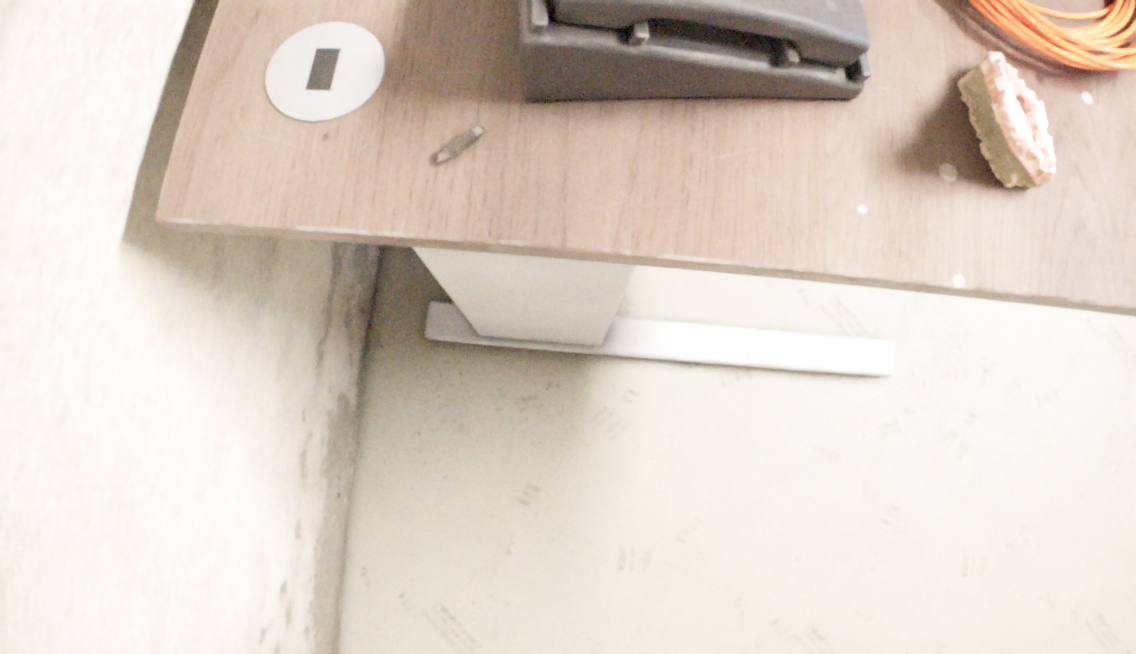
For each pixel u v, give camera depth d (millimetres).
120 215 448
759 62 387
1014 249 411
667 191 413
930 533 1083
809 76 398
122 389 470
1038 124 392
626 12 343
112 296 449
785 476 1099
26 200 348
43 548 376
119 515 467
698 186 414
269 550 768
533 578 1065
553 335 1021
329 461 979
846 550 1078
